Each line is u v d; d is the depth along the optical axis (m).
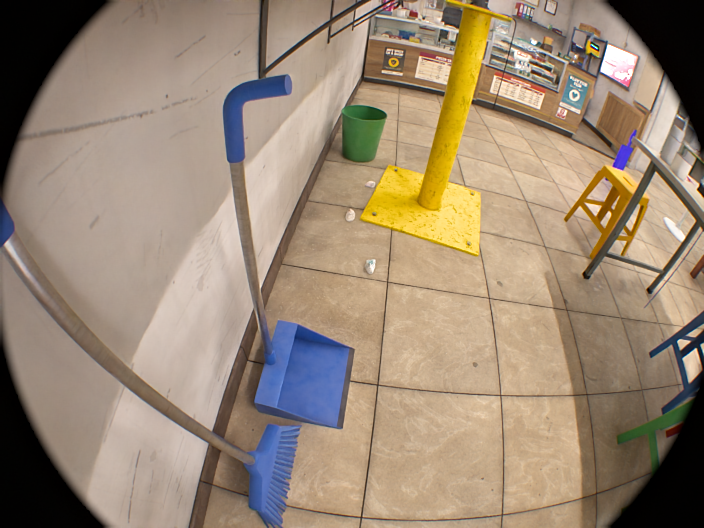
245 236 0.503
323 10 0.941
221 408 0.721
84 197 0.238
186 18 0.297
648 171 0.870
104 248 0.287
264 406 0.753
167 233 0.428
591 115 3.777
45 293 0.160
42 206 0.178
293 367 0.914
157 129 0.340
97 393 0.275
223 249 0.659
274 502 0.575
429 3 6.776
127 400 0.341
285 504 0.625
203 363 0.616
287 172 1.066
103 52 0.189
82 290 0.254
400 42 2.635
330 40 1.200
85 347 0.205
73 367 0.235
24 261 0.138
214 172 0.545
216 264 0.634
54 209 0.196
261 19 0.510
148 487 0.360
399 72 2.878
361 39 2.268
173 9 0.261
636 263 1.208
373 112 1.722
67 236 0.222
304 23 0.793
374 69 2.889
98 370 0.282
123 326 0.338
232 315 0.772
